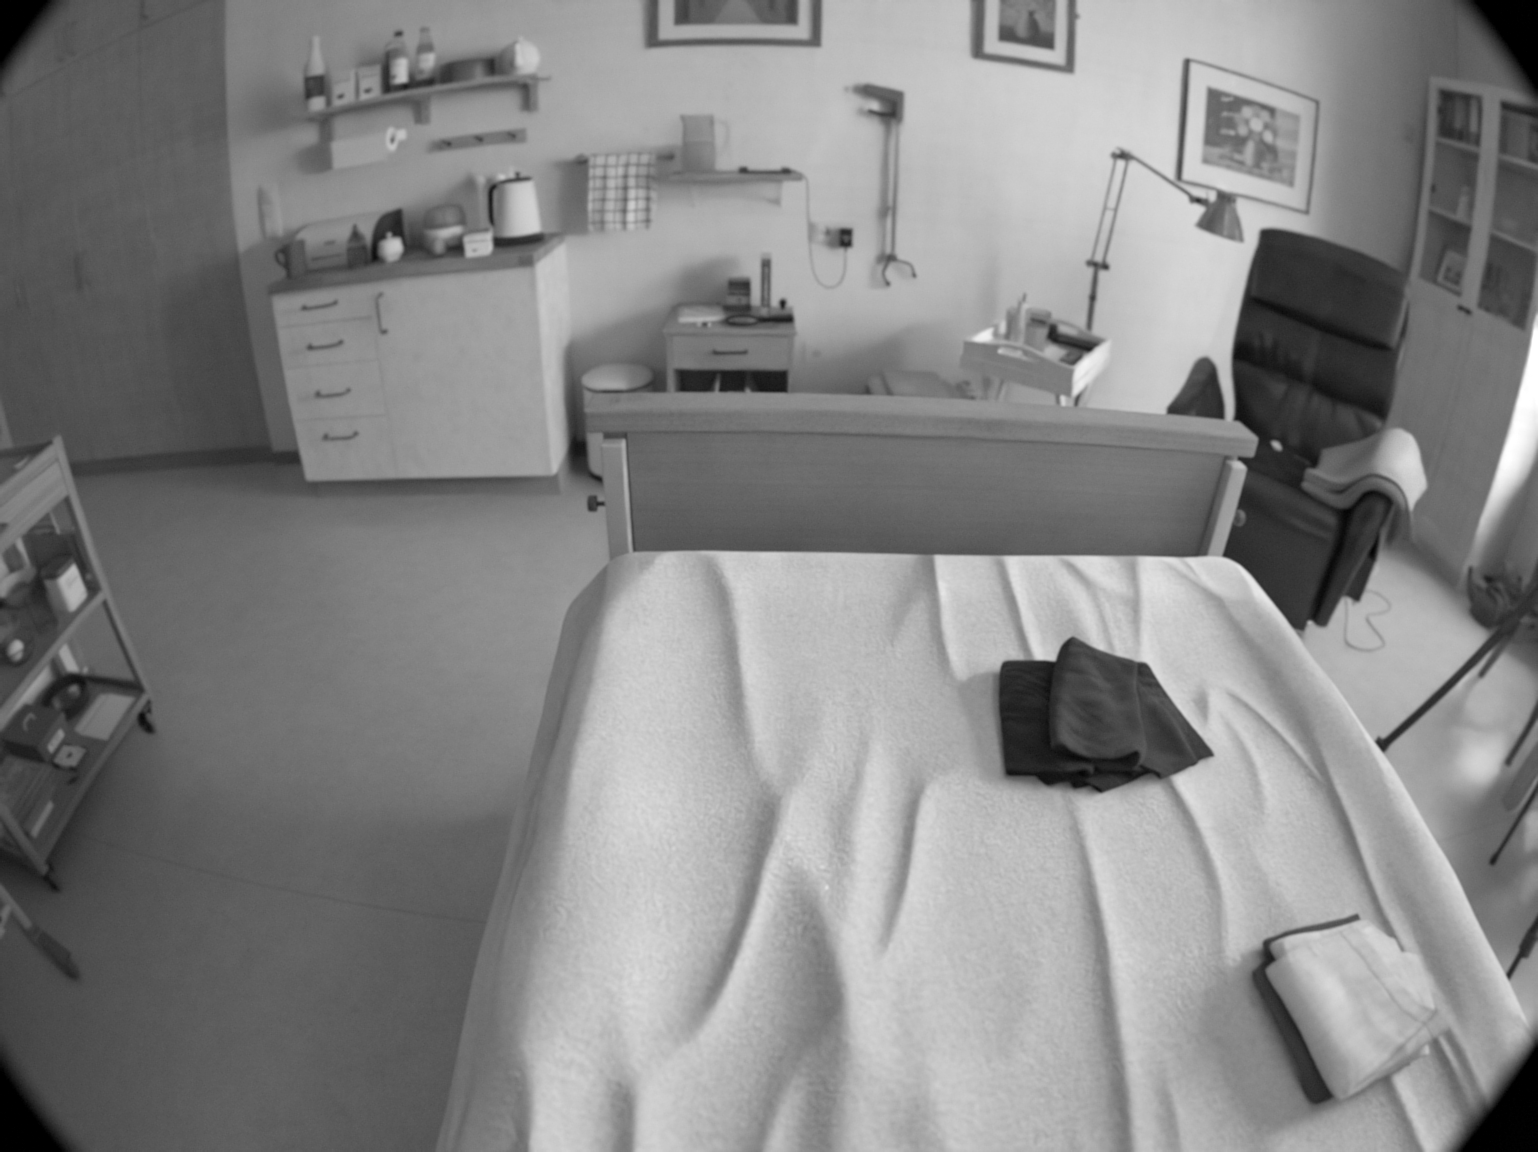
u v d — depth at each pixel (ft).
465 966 4.134
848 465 3.785
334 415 8.344
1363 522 5.694
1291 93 7.243
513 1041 1.666
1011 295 9.017
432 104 7.689
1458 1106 1.191
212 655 6.420
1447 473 7.800
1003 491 3.853
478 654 6.656
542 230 8.538
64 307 8.458
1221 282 8.766
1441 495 7.952
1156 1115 1.494
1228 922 1.982
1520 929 3.552
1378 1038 1.415
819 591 3.358
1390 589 7.685
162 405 9.468
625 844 2.261
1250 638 3.132
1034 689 2.814
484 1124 1.474
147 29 6.481
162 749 5.319
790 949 2.022
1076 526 3.954
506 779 5.464
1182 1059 1.621
